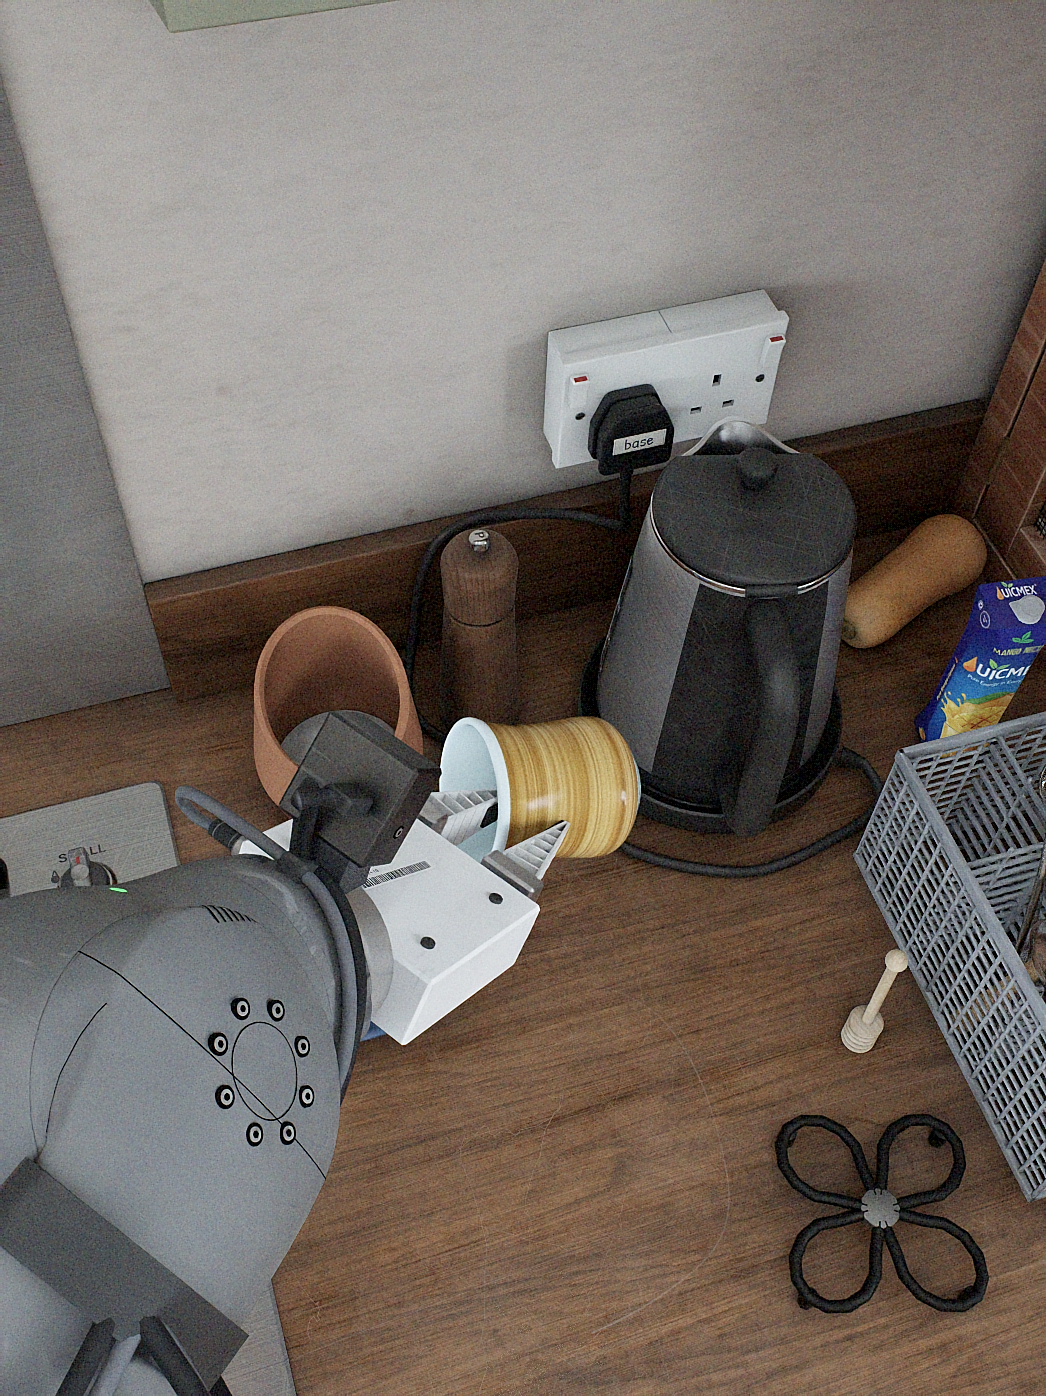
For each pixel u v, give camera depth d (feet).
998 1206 2.686
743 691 2.827
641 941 2.987
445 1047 2.841
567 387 2.839
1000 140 2.847
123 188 2.334
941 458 3.501
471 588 2.862
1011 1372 2.518
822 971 2.958
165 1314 1.143
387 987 1.841
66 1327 1.131
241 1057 1.310
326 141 2.383
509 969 2.943
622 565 3.432
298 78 2.281
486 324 2.799
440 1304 2.560
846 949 2.989
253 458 2.879
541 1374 2.497
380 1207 2.656
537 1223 2.647
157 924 1.339
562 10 2.333
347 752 1.697
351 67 2.295
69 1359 1.126
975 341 3.299
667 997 2.916
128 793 3.151
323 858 1.727
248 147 2.347
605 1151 2.728
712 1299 2.576
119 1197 1.183
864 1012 2.786
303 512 3.043
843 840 3.143
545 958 2.959
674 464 2.787
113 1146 1.198
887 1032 2.884
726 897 3.053
